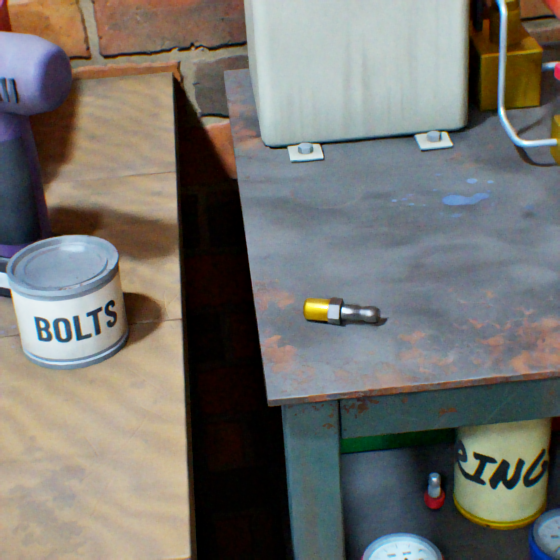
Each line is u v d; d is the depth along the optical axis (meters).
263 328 0.827
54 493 0.695
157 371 0.791
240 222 1.341
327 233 0.934
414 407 0.791
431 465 1.168
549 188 0.974
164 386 0.777
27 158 0.833
